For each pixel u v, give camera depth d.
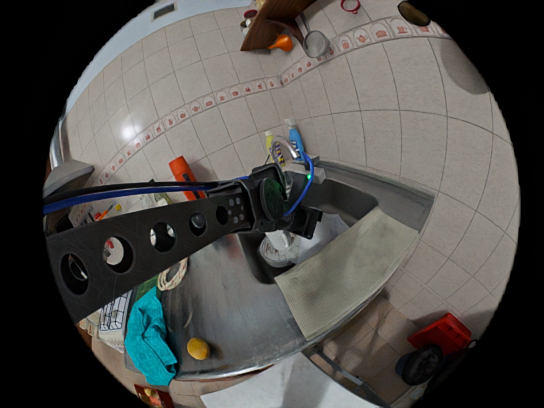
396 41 0.103
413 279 0.443
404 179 0.366
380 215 0.322
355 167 0.556
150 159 0.502
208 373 0.116
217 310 0.249
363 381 0.245
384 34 0.110
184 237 0.069
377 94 0.289
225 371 0.124
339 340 0.609
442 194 0.243
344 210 0.584
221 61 0.446
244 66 0.510
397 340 0.422
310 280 0.258
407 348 0.330
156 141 0.485
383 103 0.292
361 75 0.285
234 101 0.586
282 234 0.433
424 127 0.218
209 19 0.236
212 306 0.260
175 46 0.270
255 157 0.765
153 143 0.481
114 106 0.249
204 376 0.107
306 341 0.162
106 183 0.380
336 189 0.579
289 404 0.102
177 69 0.364
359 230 0.312
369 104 0.338
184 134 0.546
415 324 0.428
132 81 0.248
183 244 0.067
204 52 0.376
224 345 0.177
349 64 0.286
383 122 0.335
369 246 0.271
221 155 0.678
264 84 0.603
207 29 0.285
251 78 0.560
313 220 0.305
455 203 0.203
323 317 0.186
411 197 0.332
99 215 0.358
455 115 0.108
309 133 0.720
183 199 0.667
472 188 0.132
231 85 0.539
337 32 0.207
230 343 0.180
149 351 0.107
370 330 0.580
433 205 0.287
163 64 0.303
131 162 0.446
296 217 0.286
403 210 0.310
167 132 0.498
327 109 0.512
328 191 0.627
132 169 0.461
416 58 0.101
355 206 0.511
